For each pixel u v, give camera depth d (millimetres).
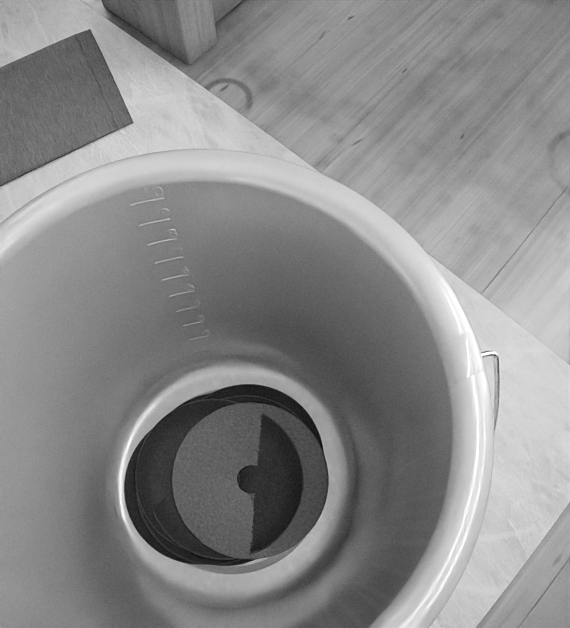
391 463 434
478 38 721
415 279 334
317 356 521
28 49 727
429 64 709
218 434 556
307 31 727
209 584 536
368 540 433
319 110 691
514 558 539
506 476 562
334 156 672
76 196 354
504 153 670
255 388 580
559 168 663
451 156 670
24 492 407
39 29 737
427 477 344
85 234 377
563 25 728
